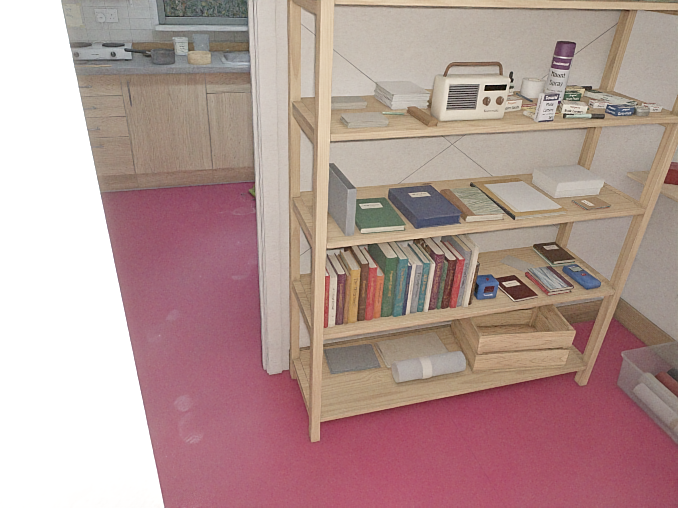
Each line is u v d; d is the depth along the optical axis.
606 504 1.883
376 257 1.877
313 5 1.356
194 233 3.453
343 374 2.218
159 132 3.771
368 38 1.760
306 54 1.728
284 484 1.895
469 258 1.879
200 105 3.758
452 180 2.099
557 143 2.198
